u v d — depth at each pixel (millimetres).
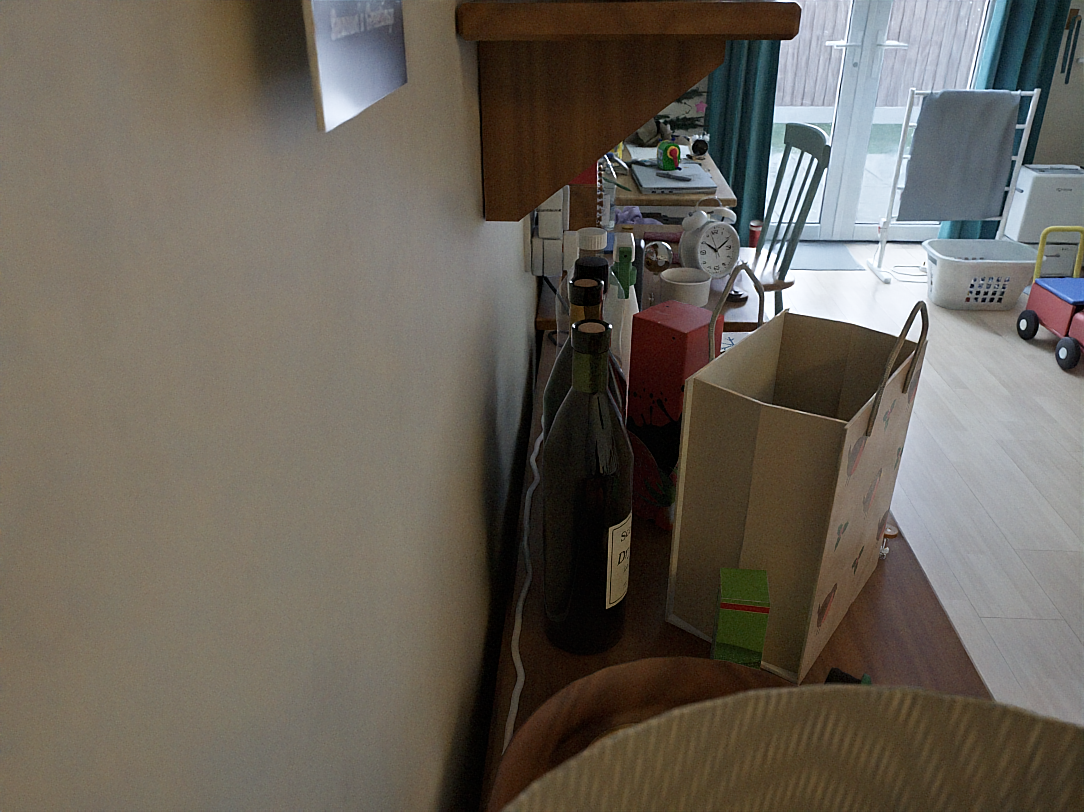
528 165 678
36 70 133
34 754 136
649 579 825
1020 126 3738
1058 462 2525
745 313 1460
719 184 2551
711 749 192
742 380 748
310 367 268
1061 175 3786
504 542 961
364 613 342
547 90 651
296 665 261
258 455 227
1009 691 1727
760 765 200
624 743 176
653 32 528
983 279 3720
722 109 4089
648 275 1643
